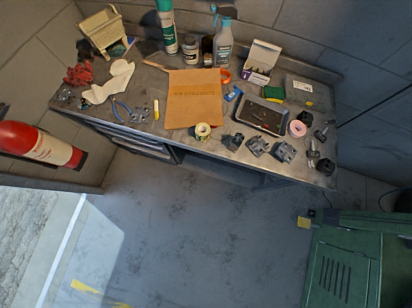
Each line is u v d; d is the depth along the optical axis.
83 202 1.238
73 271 1.052
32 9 0.478
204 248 1.161
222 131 0.537
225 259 1.136
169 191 1.299
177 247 1.157
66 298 0.982
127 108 0.545
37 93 0.611
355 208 1.273
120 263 1.097
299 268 1.112
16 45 0.476
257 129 0.540
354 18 0.404
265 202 1.287
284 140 0.495
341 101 0.724
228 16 0.436
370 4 0.357
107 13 0.558
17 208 1.184
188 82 0.583
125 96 0.578
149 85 0.597
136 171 1.345
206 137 0.492
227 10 0.416
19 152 0.519
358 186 1.343
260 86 0.609
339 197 1.306
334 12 0.412
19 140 0.495
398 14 0.347
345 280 0.754
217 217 1.242
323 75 0.601
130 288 1.039
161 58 0.650
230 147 0.495
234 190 1.316
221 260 1.133
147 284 1.056
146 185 1.309
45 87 0.637
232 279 1.086
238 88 0.587
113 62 0.640
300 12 0.450
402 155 0.901
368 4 0.359
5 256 1.045
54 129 0.749
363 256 0.710
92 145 1.078
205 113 0.546
